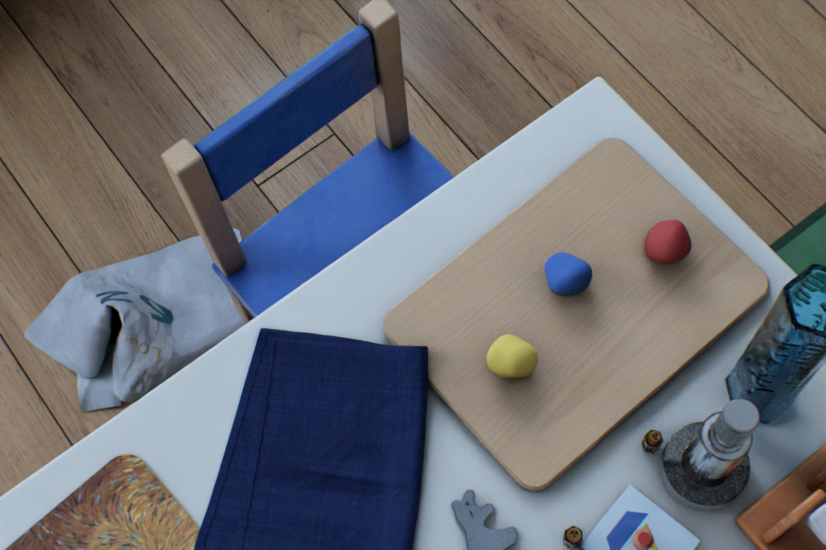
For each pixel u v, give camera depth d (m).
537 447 0.955
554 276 0.982
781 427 0.962
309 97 1.168
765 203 1.643
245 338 1.019
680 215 1.027
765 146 1.677
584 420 0.961
